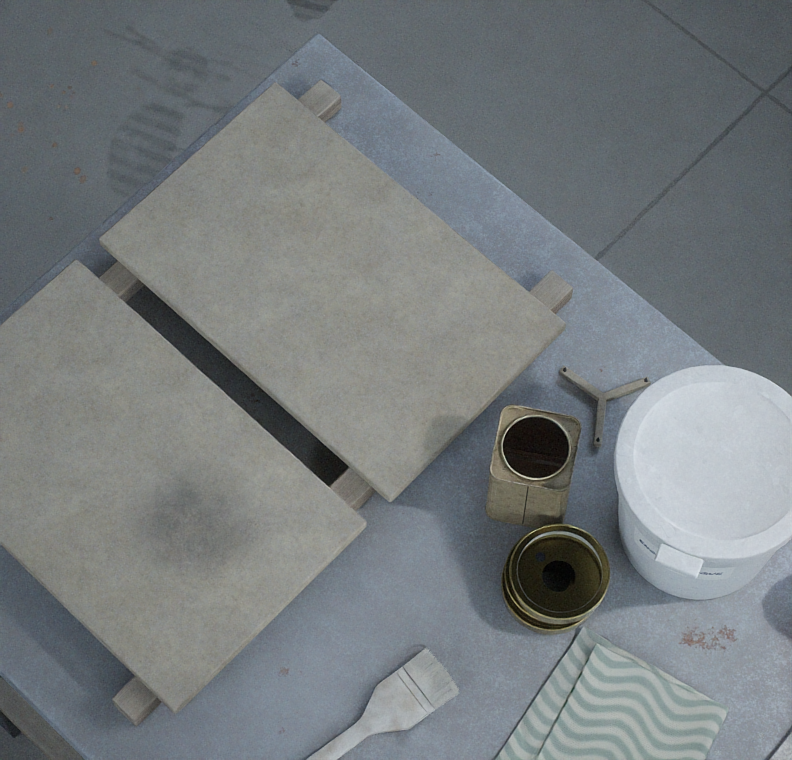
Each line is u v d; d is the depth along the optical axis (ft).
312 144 7.094
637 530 6.246
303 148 7.088
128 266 6.918
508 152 10.475
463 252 6.927
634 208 10.345
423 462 6.626
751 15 10.800
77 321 6.827
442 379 6.741
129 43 10.738
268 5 10.830
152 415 6.692
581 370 6.897
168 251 6.930
